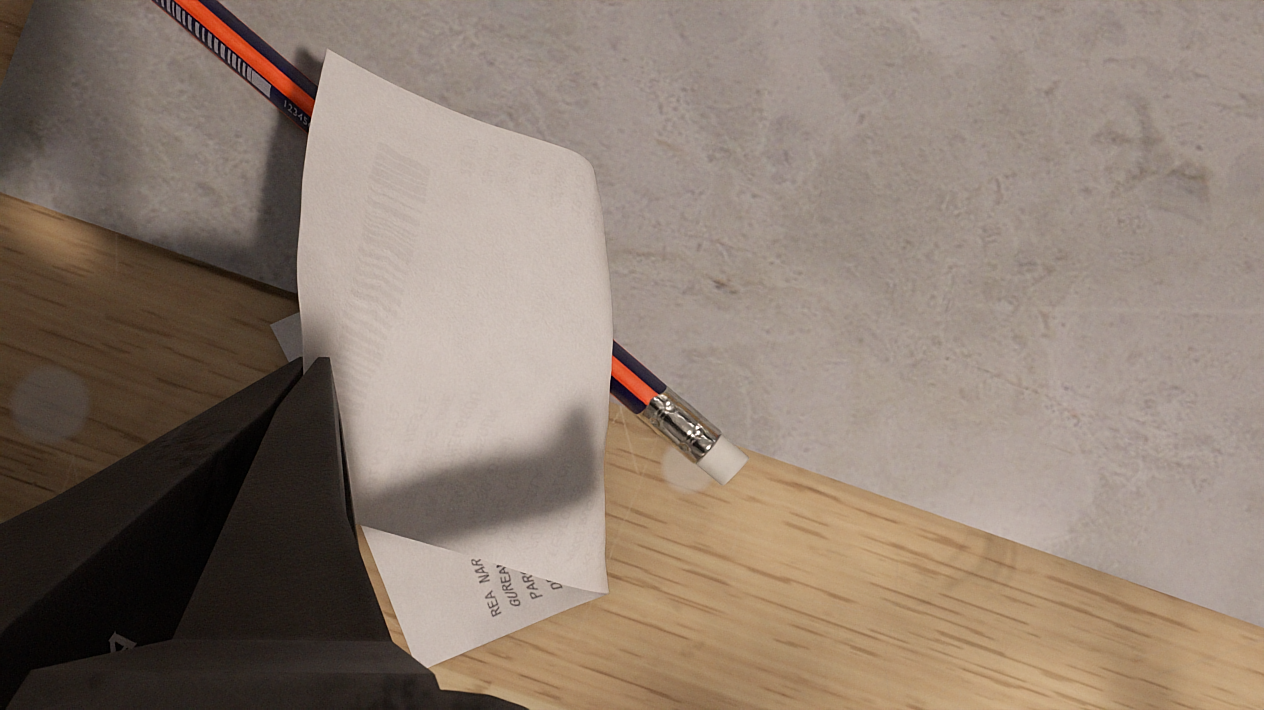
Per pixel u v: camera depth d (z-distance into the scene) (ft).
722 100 0.610
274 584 0.259
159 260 0.608
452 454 0.499
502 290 0.511
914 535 0.610
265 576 0.262
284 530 0.283
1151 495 0.604
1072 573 0.611
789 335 0.604
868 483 0.601
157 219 0.599
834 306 0.606
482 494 0.511
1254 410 0.608
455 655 0.597
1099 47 0.617
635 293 0.603
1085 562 0.601
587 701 0.600
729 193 0.608
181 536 0.313
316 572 0.264
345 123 0.482
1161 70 0.617
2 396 0.602
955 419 0.604
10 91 0.601
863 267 0.607
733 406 0.601
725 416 0.601
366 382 0.458
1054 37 0.617
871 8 0.615
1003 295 0.608
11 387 0.602
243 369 0.606
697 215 0.606
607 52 0.610
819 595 0.607
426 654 0.596
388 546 0.598
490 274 0.509
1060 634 0.609
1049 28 0.617
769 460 0.610
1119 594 0.611
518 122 0.607
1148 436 0.606
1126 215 0.612
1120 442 0.605
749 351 0.603
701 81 0.611
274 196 0.601
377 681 0.168
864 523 0.610
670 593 0.605
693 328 0.603
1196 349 0.609
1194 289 0.611
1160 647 0.610
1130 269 0.611
